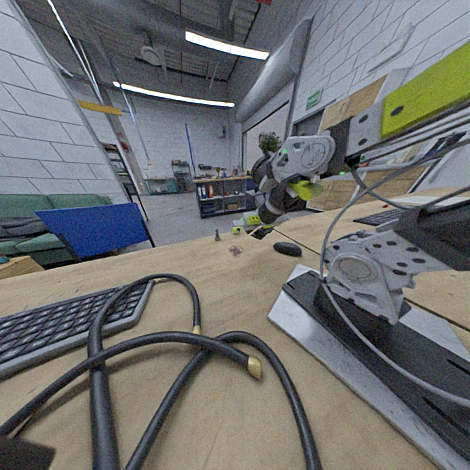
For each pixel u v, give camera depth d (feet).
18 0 15.878
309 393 0.672
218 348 0.743
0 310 1.251
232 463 0.562
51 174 6.228
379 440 0.608
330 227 0.728
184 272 1.429
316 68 10.431
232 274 1.355
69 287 1.380
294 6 11.685
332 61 9.609
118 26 12.187
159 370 0.760
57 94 5.554
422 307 1.050
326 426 0.615
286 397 0.661
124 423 0.653
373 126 0.535
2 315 1.207
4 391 0.822
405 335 0.823
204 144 24.948
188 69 20.336
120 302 1.072
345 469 0.563
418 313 0.962
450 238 0.491
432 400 0.651
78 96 18.908
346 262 0.692
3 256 4.004
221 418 0.625
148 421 0.644
